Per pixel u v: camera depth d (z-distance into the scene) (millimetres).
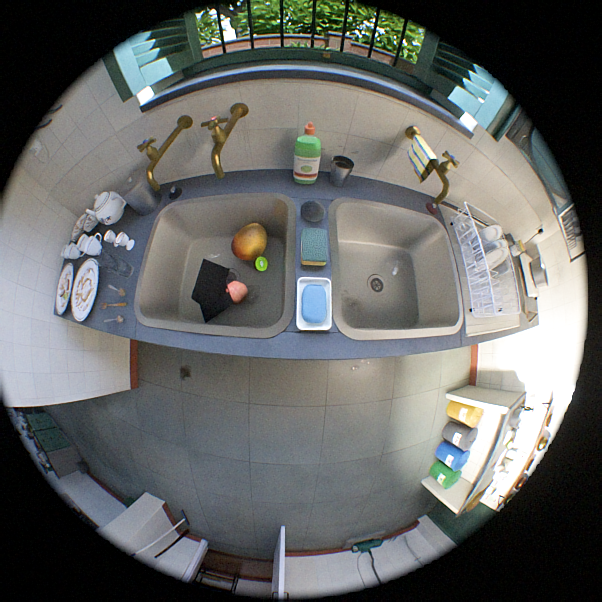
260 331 435
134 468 942
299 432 1139
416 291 686
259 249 634
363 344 431
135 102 181
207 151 453
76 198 423
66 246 456
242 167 543
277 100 294
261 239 625
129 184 394
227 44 936
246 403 1191
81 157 243
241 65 235
